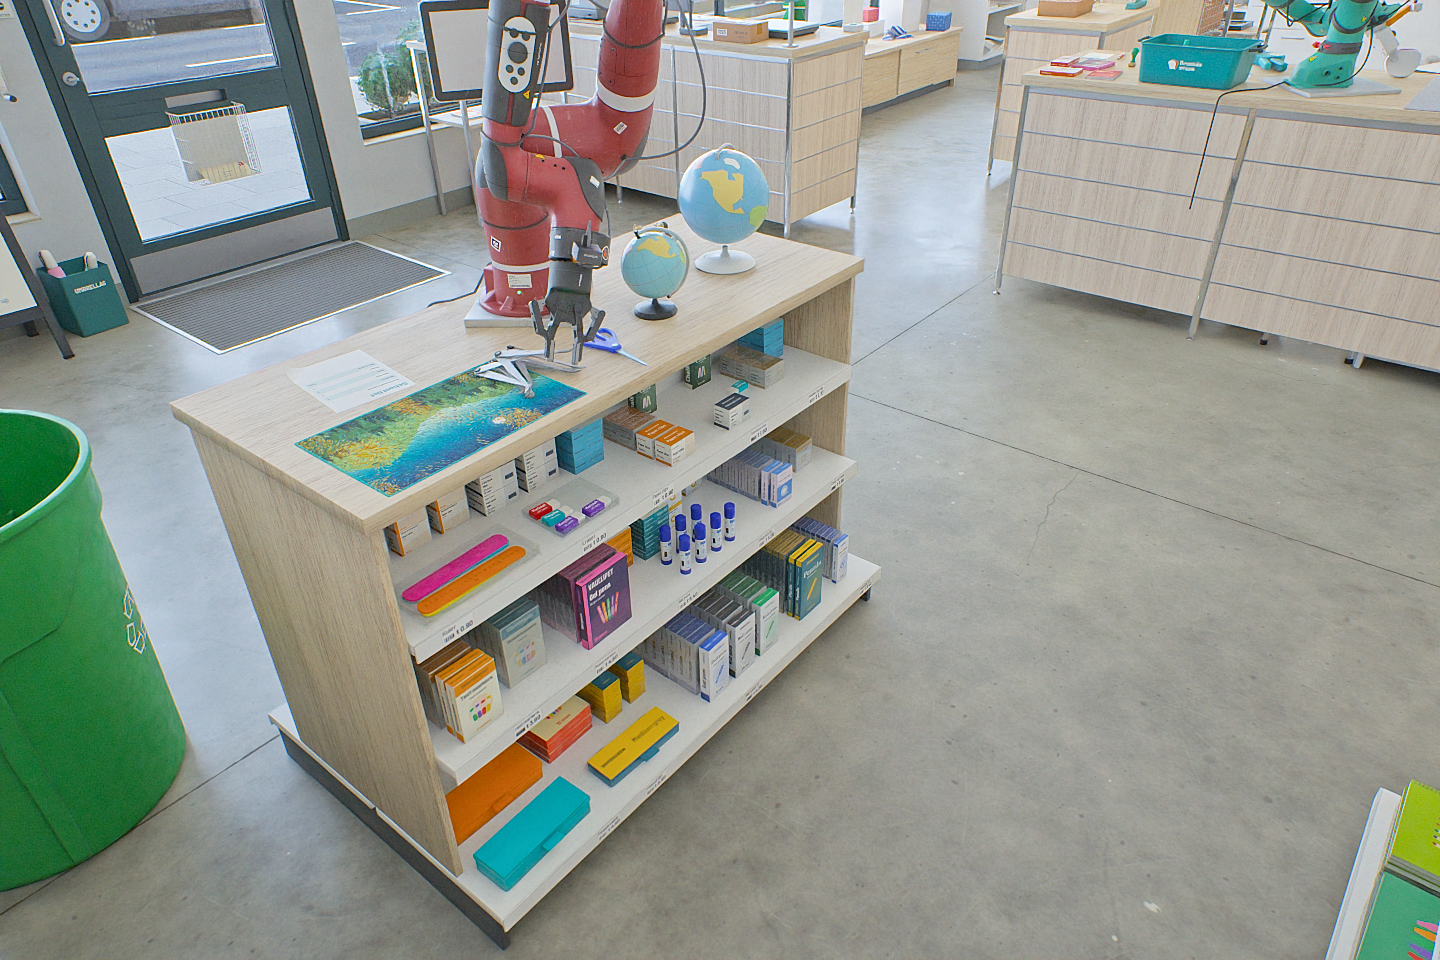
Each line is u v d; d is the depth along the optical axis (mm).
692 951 1817
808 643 2383
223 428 1591
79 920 1906
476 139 5705
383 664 1588
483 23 1698
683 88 5137
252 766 2211
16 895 1957
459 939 1847
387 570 1445
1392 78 3683
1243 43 3702
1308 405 3540
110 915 1913
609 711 2124
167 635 2594
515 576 1665
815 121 4969
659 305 1955
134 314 4452
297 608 1745
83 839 1972
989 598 2656
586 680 1849
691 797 2110
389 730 1710
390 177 5356
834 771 2163
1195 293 3931
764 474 2251
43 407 3700
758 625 2254
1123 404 3574
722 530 2213
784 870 1956
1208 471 3180
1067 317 4252
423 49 5106
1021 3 9248
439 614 1585
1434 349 3509
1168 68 3684
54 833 1927
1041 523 2950
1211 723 2269
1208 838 2009
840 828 2037
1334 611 2593
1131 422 3461
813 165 5084
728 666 2194
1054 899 1896
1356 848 1989
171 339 4214
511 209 1818
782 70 4707
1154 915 1867
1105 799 2091
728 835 2027
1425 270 3427
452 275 4825
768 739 2244
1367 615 2578
